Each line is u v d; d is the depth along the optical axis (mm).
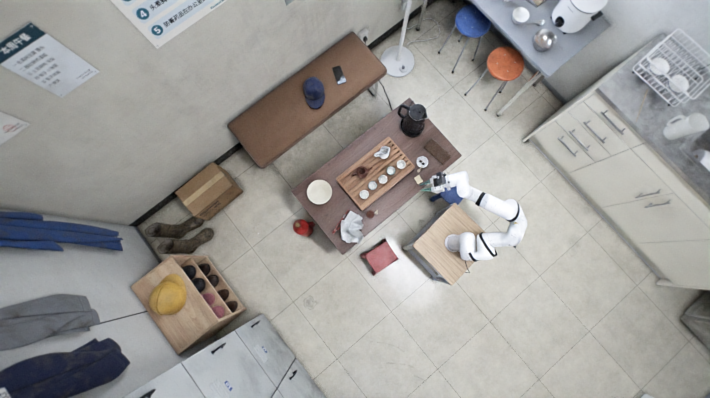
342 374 2443
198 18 1502
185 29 1508
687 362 2466
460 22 2408
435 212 2638
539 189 2671
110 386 1452
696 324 2371
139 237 2530
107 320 1696
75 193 1870
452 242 1985
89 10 1190
